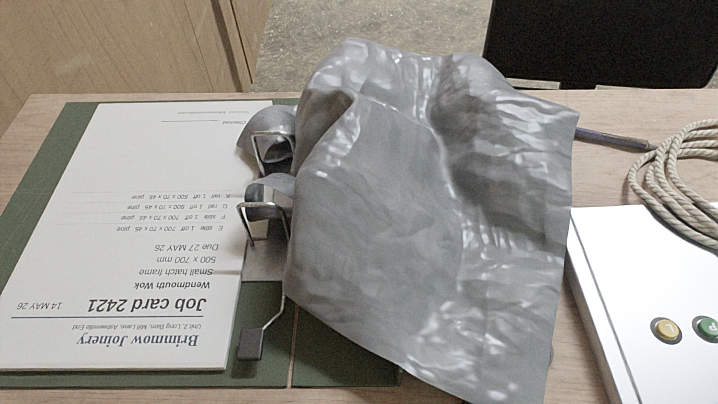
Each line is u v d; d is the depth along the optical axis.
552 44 0.912
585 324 0.367
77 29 0.742
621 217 0.412
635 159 0.478
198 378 0.354
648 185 0.441
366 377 0.351
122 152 0.493
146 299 0.389
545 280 0.374
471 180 0.432
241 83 1.637
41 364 0.358
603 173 0.468
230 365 0.360
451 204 0.435
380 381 0.349
